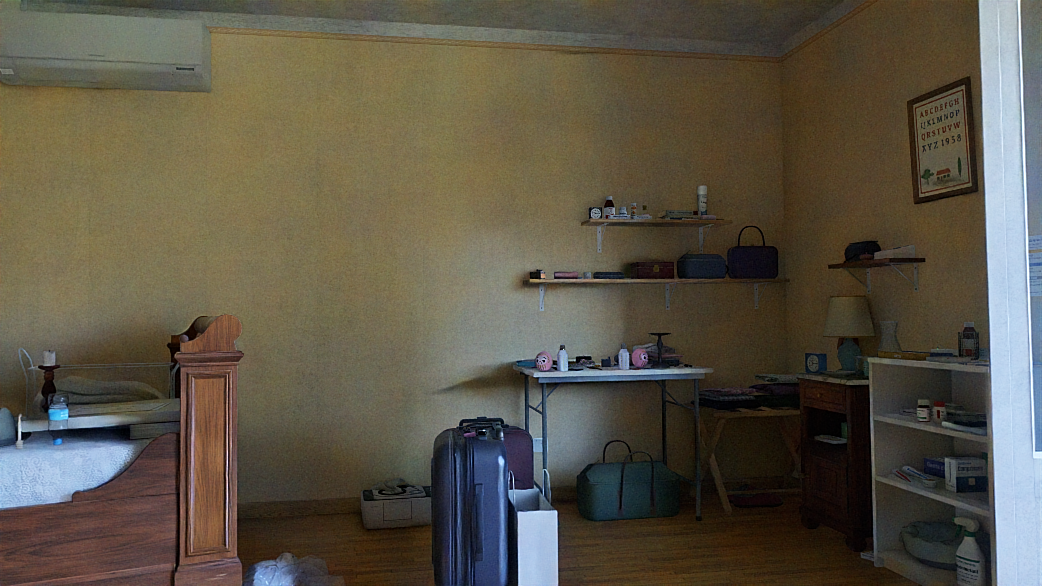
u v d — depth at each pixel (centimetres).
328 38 389.3
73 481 234.3
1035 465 195.1
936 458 294.4
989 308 196.0
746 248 410.3
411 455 389.0
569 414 404.2
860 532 310.2
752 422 422.2
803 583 275.7
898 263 321.4
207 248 375.4
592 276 409.2
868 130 355.4
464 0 369.1
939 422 267.8
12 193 360.9
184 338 243.8
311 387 381.6
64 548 228.7
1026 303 196.6
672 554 310.4
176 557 241.8
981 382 285.9
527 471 301.7
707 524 354.1
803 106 410.0
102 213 367.5
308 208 384.6
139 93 372.5
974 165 290.2
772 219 428.8
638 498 363.1
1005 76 198.9
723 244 423.1
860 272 361.7
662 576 284.5
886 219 343.0
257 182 380.7
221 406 248.1
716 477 382.8
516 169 404.1
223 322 249.4
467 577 244.6
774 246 428.4
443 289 395.0
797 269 416.5
